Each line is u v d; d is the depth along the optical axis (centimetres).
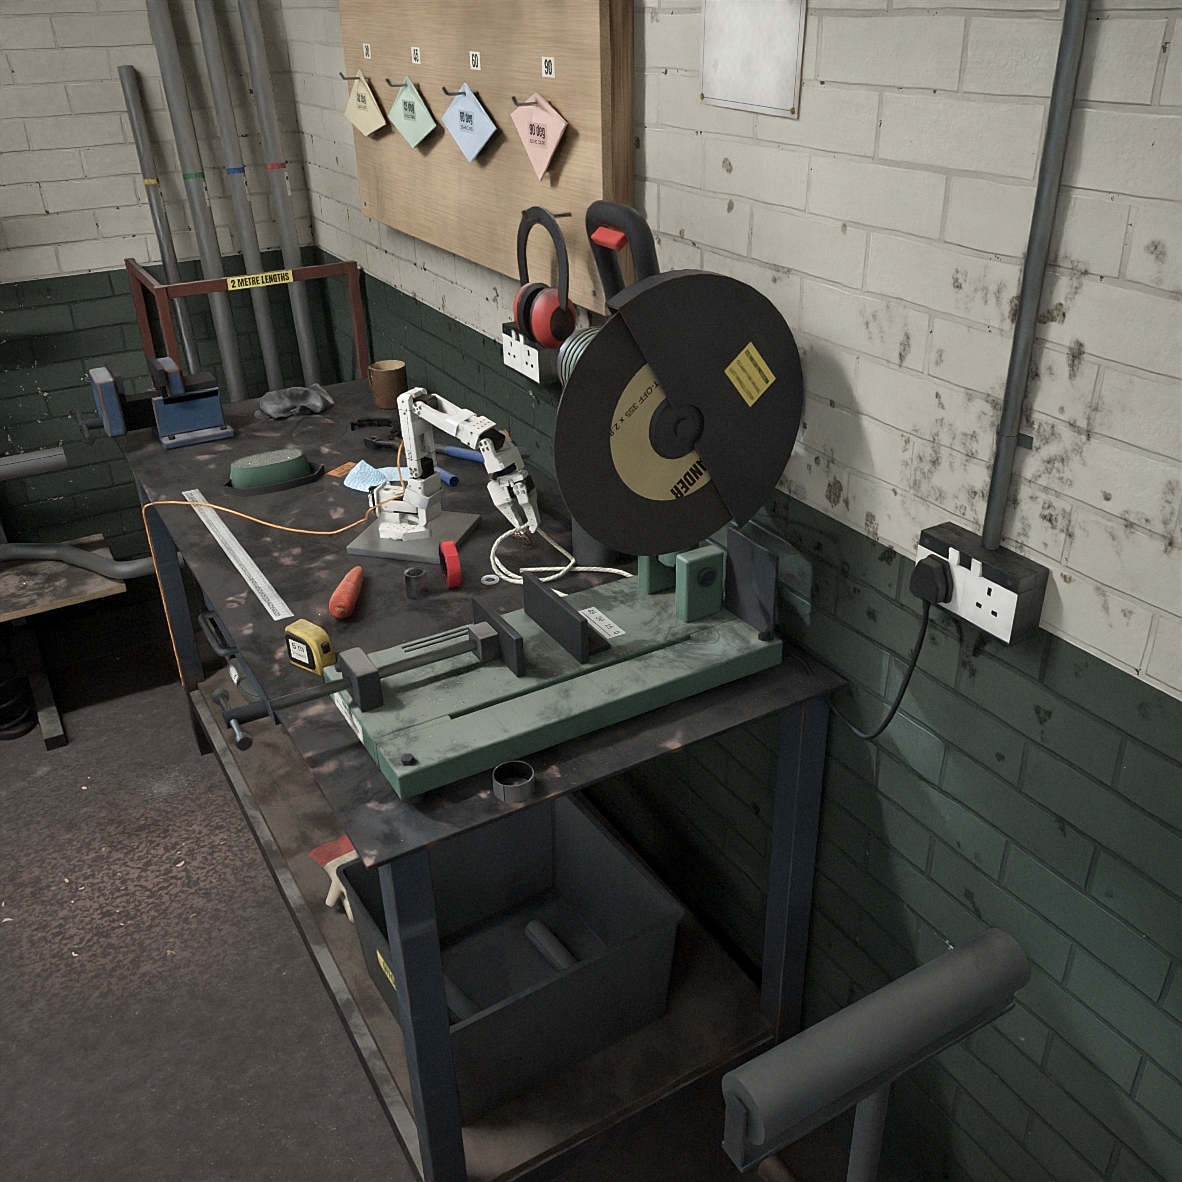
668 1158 188.8
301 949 231.8
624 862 188.8
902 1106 171.1
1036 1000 139.1
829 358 142.0
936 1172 167.7
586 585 180.5
